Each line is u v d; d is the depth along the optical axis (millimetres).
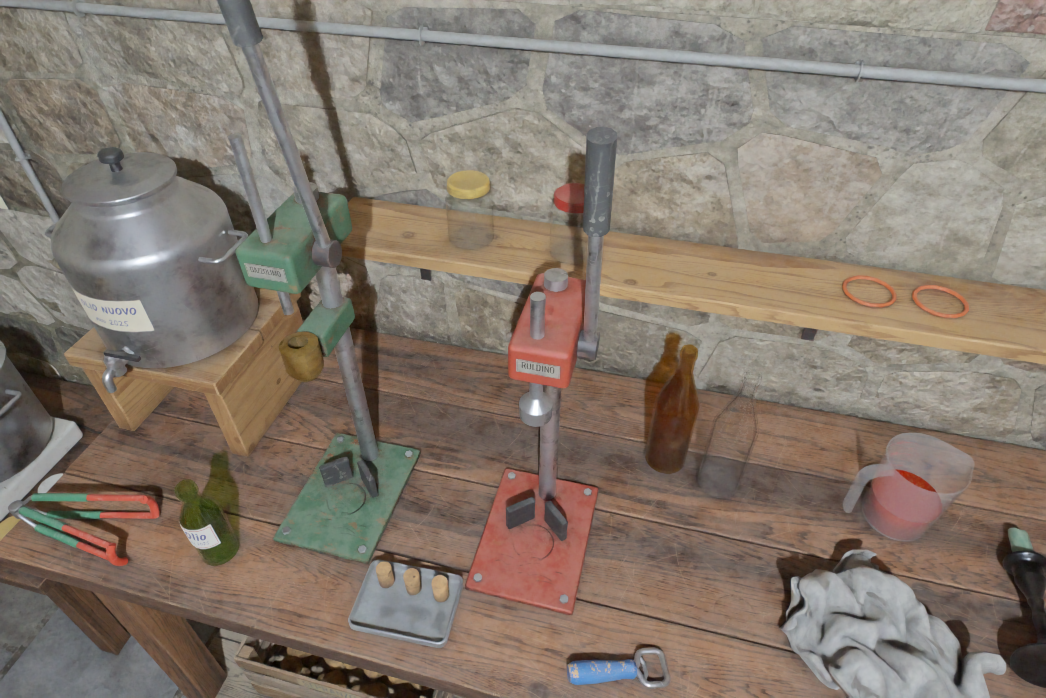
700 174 1049
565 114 1042
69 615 1663
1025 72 852
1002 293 1013
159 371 1094
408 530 1101
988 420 1217
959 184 959
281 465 1203
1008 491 1150
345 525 1094
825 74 911
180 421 1283
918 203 992
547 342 758
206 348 1101
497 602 1007
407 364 1397
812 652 925
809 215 1050
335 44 1065
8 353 1968
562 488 1146
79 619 1664
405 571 997
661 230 1133
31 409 1618
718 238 1113
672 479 1174
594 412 1293
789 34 891
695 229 1115
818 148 979
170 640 1371
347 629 978
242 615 995
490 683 920
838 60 896
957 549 1069
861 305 993
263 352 1204
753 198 1056
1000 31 831
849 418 1277
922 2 827
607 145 563
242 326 1147
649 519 1116
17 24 1198
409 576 991
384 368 1388
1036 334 942
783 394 1300
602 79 992
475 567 1036
